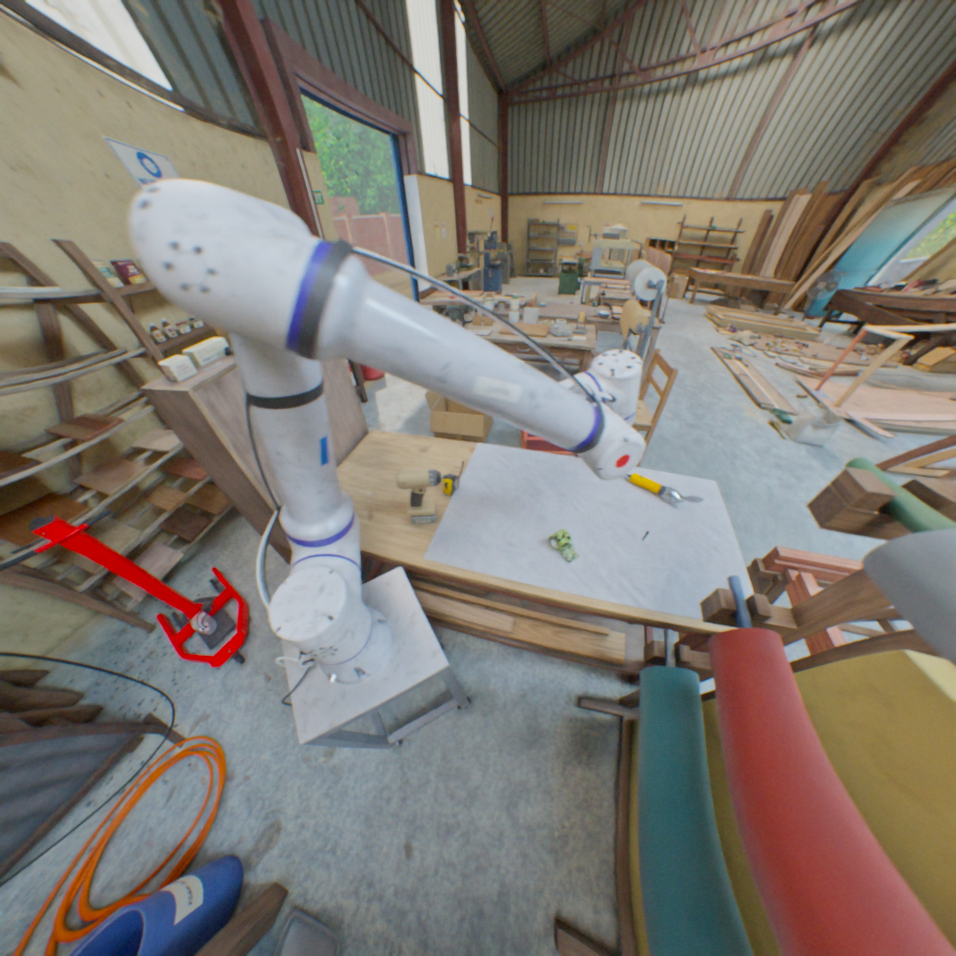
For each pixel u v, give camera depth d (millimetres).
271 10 2005
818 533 1838
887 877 260
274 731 1225
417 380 331
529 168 7663
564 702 1299
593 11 5279
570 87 6242
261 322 232
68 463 1400
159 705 1277
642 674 716
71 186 1295
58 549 1434
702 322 5663
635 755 1043
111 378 1532
